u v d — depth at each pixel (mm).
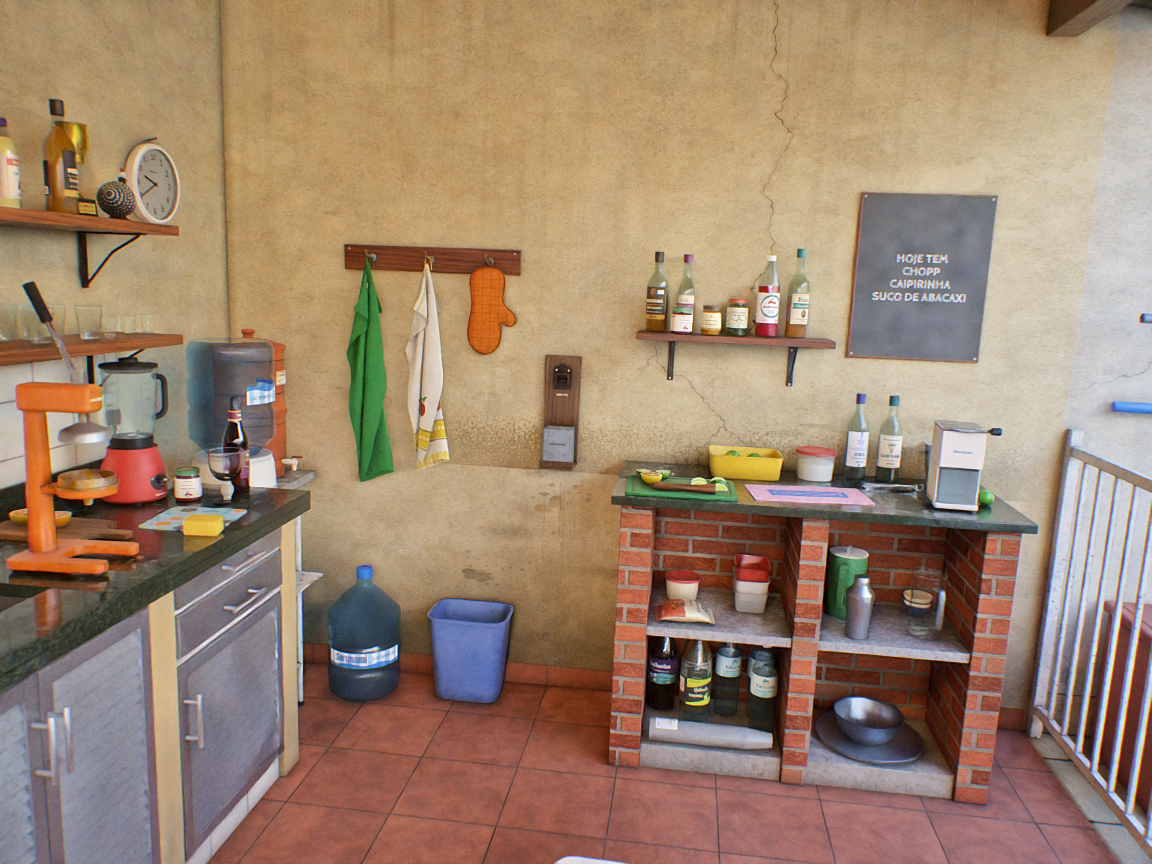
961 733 2744
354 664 3229
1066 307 2990
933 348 3055
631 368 3216
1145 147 2877
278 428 3223
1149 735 2766
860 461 3063
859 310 3065
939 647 2747
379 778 2786
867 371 3110
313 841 2467
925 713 3137
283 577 2670
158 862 2092
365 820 2571
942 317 3034
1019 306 3009
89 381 2596
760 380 3163
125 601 1833
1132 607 3013
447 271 3225
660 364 3200
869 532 3061
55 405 1892
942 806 2755
